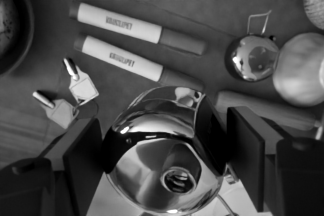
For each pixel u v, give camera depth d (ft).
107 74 0.932
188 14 0.933
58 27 0.886
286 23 0.984
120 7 0.900
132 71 0.904
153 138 0.289
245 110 0.320
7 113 0.911
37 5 0.867
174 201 0.321
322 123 0.997
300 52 0.943
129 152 0.306
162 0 0.914
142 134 0.292
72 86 0.889
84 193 0.275
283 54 0.977
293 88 0.973
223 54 0.973
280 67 0.981
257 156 0.243
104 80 0.934
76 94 0.888
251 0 0.953
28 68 0.895
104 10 0.855
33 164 0.214
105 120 0.958
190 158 0.279
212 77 0.982
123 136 0.301
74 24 0.891
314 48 0.919
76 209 0.255
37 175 0.202
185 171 0.266
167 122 0.284
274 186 0.222
